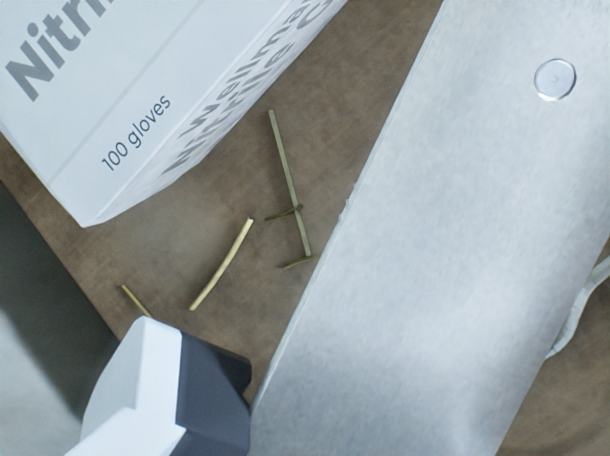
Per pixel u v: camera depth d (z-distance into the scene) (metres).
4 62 0.531
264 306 0.583
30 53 0.523
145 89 0.500
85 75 0.512
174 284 0.605
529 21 0.161
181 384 0.168
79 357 0.705
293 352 0.168
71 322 0.714
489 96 0.163
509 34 0.161
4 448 0.649
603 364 0.511
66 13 0.509
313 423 0.172
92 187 0.524
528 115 0.164
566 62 0.163
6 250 0.716
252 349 0.592
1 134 0.634
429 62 0.160
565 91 0.164
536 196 0.168
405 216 0.165
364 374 0.171
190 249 0.595
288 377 0.169
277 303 0.579
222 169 0.576
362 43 0.528
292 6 0.467
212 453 0.166
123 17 0.497
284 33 0.490
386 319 0.169
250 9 0.468
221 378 0.173
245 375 0.175
